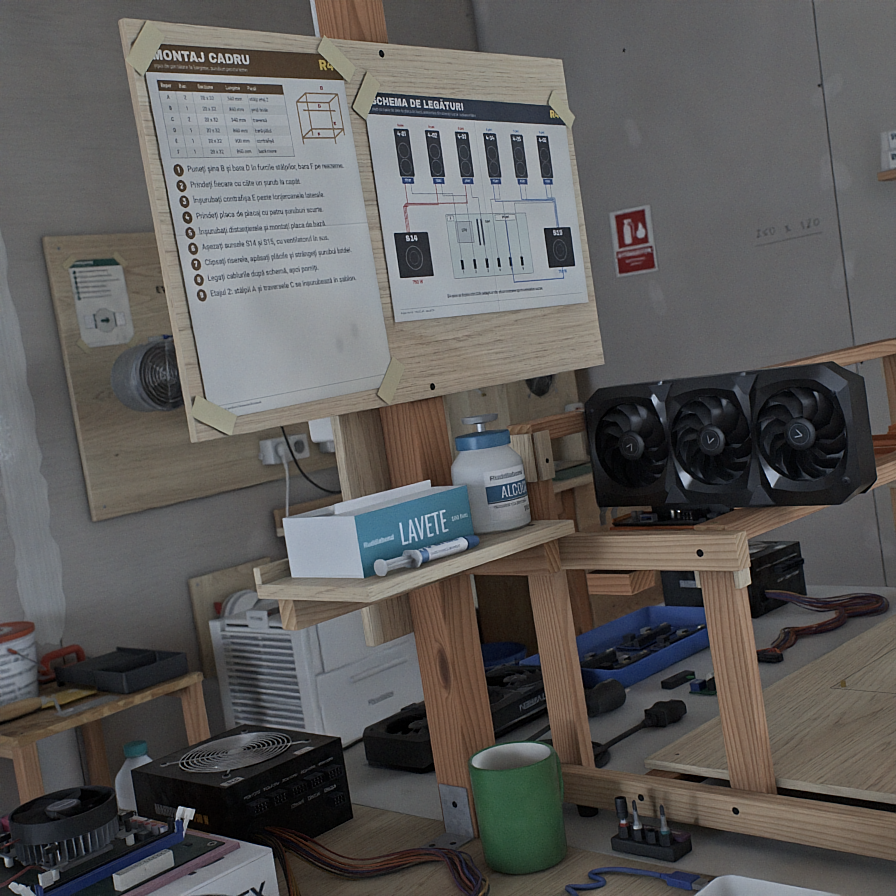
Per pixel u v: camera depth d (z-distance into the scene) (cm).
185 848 113.9
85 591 311.6
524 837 114.4
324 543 104.6
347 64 116.8
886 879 104.5
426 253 122.8
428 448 122.9
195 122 104.4
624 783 122.0
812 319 363.0
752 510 118.2
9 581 297.9
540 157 136.1
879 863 107.5
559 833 116.1
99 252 317.9
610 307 407.9
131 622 320.1
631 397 126.8
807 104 354.6
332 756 134.0
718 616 114.5
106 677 271.9
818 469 116.3
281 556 355.0
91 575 312.9
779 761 119.6
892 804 118.9
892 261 345.4
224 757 133.7
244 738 139.2
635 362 404.7
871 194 346.5
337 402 113.6
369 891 116.6
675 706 150.6
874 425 355.7
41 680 290.4
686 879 107.8
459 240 126.2
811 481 115.5
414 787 142.0
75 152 317.1
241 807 125.4
